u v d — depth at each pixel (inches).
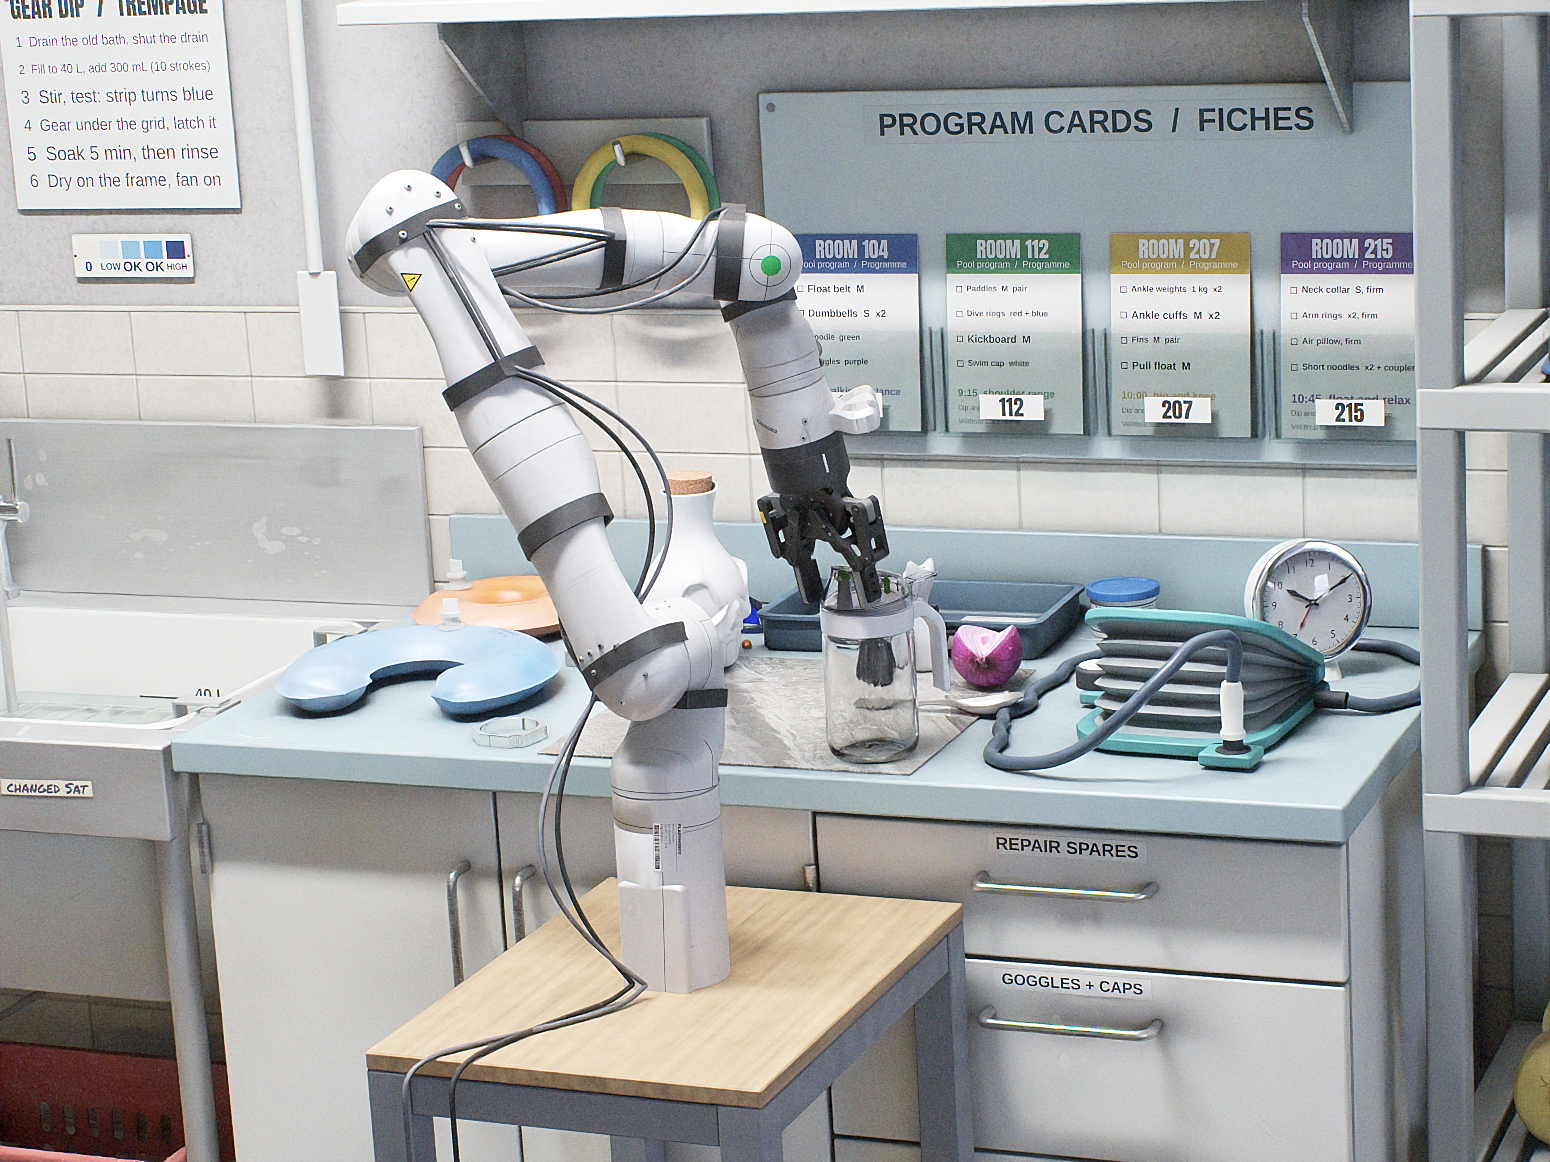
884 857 129.82
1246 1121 126.92
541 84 154.27
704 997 119.90
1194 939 126.04
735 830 131.83
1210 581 147.38
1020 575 150.45
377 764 135.54
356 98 157.75
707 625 119.62
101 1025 174.53
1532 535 140.13
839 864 130.56
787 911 128.28
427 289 118.40
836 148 149.24
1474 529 143.40
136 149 162.19
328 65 157.88
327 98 158.28
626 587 117.77
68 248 165.09
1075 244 146.24
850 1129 132.95
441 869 136.96
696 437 155.25
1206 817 123.53
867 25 148.15
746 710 137.78
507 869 135.86
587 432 157.16
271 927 140.49
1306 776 125.30
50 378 166.93
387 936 138.58
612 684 118.09
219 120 160.25
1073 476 149.22
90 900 146.78
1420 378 123.45
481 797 135.55
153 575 166.67
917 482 151.89
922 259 148.96
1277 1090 126.20
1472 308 141.52
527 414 118.27
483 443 118.64
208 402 164.03
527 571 159.17
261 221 160.97
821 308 150.83
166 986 146.45
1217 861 125.04
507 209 156.26
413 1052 116.31
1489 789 126.59
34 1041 176.27
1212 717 128.34
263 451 162.89
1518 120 136.60
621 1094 113.29
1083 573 149.37
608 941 126.13
